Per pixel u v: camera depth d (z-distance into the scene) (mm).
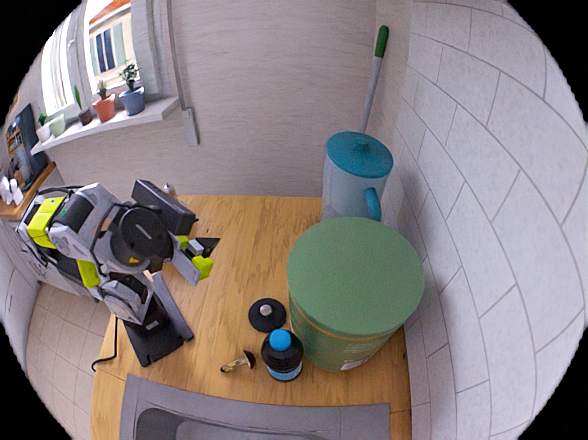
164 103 766
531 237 155
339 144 428
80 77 644
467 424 175
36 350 949
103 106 678
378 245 330
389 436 301
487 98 203
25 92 572
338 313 267
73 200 237
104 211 252
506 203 194
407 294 279
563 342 82
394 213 555
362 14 592
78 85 663
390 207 585
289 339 282
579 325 64
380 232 345
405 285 287
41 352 963
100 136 924
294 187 1126
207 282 521
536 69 104
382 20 541
